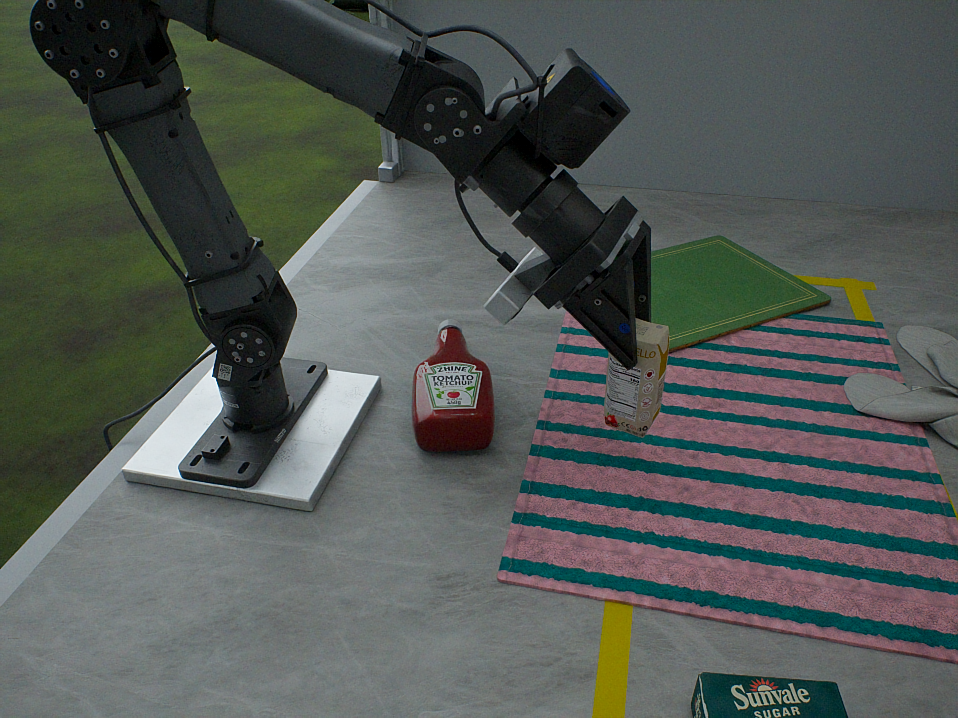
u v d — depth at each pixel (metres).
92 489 0.697
